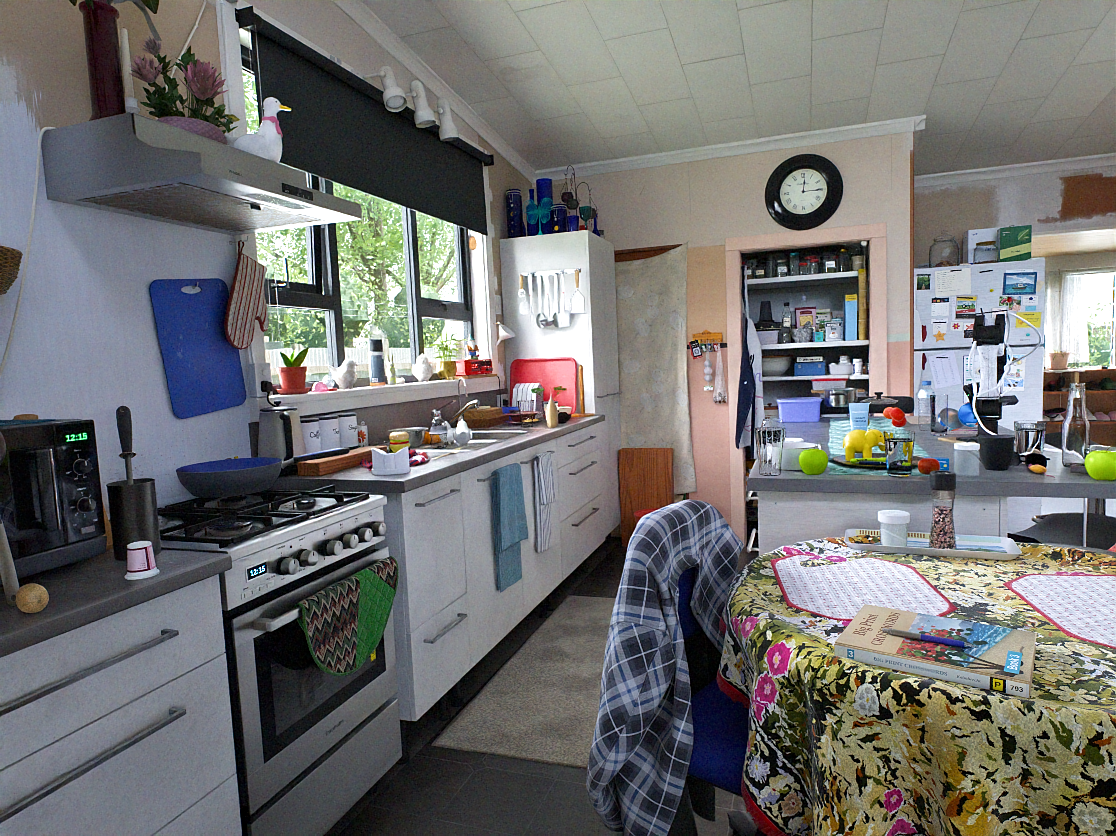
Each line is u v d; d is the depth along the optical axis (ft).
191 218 6.590
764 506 6.651
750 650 4.201
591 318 13.554
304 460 6.788
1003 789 3.183
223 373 7.293
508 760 7.338
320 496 6.281
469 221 12.571
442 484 7.685
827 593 4.827
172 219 6.582
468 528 8.261
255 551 5.101
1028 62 11.072
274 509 5.970
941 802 3.293
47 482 4.214
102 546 4.681
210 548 4.958
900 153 13.239
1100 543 7.676
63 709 3.790
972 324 14.050
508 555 9.157
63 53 5.801
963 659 3.563
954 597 4.653
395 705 6.824
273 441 7.424
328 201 6.459
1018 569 5.160
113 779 4.057
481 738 7.753
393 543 6.995
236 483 6.257
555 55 10.793
